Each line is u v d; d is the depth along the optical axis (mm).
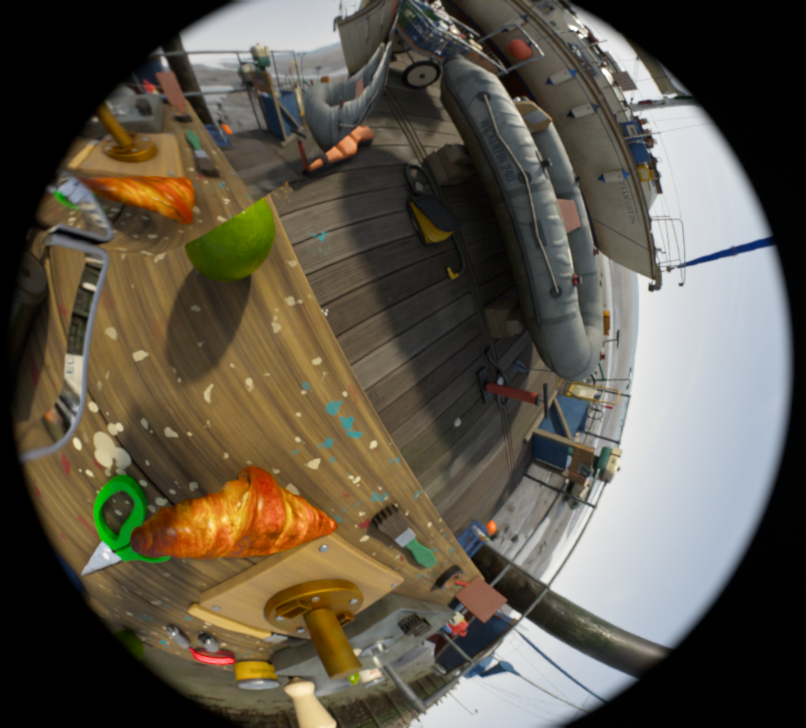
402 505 232
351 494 193
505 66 1256
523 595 1282
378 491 210
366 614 209
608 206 2035
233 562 128
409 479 230
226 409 128
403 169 994
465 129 710
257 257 94
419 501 246
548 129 874
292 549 153
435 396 1331
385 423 1162
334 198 843
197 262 75
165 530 53
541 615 1008
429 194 1109
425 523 261
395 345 1131
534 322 1100
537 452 2341
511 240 952
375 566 202
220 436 127
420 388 1257
